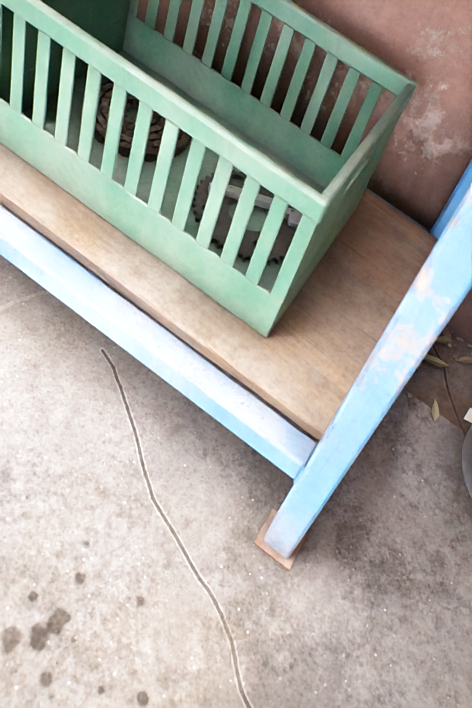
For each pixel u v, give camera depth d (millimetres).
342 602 906
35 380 963
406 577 954
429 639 911
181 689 789
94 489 896
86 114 834
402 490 1035
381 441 1077
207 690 796
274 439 817
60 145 882
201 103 1120
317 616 885
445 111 1072
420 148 1122
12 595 794
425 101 1079
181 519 907
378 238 1059
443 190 1138
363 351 913
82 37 775
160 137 1017
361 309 958
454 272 577
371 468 1042
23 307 1027
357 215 1077
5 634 768
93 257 871
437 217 1168
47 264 870
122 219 894
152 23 1090
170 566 867
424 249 1076
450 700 872
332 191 742
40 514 857
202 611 846
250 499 953
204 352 850
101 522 874
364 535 972
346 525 973
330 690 836
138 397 995
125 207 881
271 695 813
